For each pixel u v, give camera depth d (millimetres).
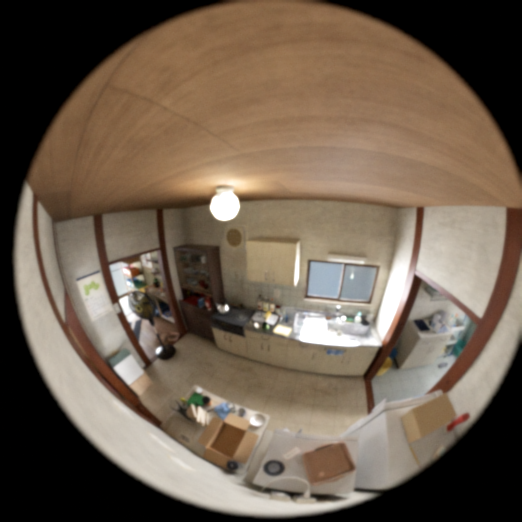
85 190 289
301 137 312
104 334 972
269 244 1695
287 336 1702
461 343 1188
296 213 1831
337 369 1649
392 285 1512
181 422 597
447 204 554
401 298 1241
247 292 2339
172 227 2177
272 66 93
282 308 2122
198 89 119
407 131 166
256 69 98
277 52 68
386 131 199
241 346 2016
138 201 928
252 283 2267
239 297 2414
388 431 262
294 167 572
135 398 861
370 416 471
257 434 633
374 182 625
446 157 168
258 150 403
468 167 133
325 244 1822
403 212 1293
